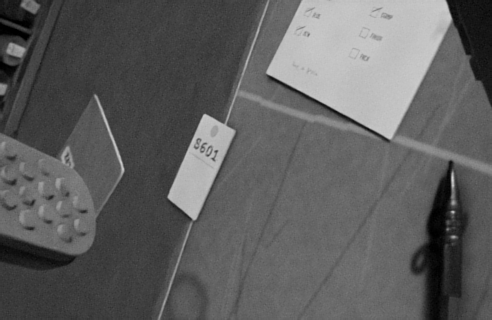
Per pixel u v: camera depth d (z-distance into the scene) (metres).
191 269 0.353
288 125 0.325
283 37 0.347
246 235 0.326
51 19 0.643
